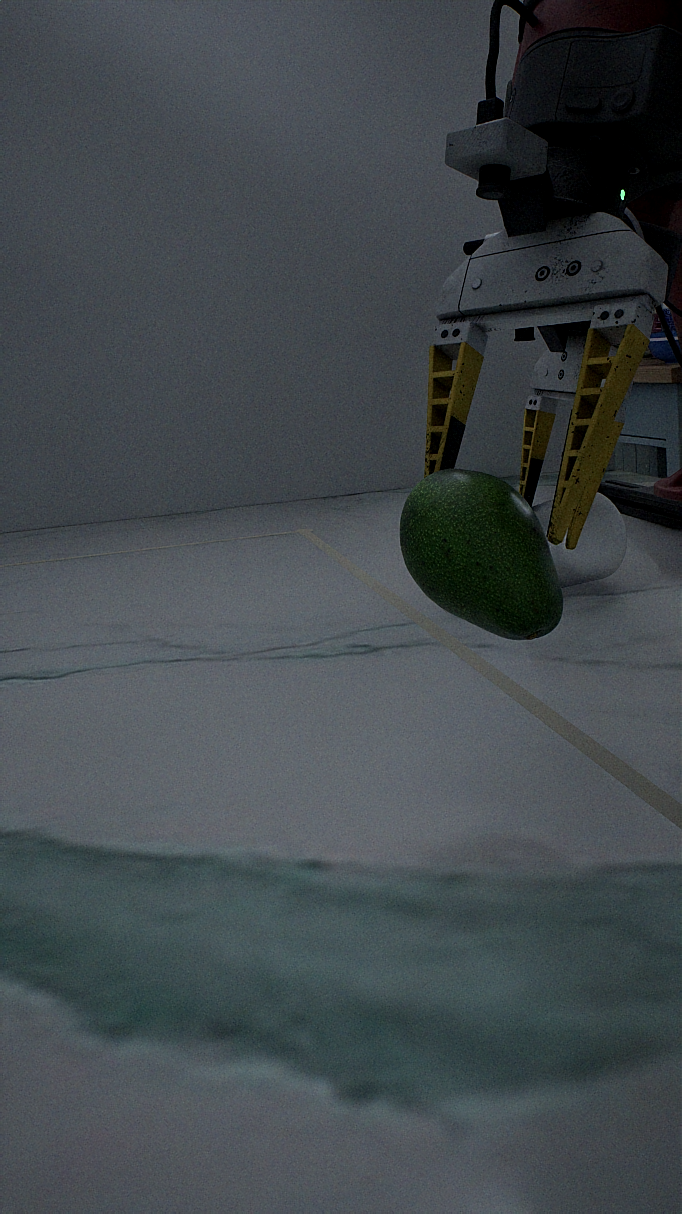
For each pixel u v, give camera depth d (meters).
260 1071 0.373
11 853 0.559
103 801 0.615
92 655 0.927
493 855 0.512
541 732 0.662
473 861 0.508
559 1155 0.324
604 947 0.429
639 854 0.501
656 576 1.034
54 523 1.695
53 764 0.680
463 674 0.788
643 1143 0.326
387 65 1.669
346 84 1.662
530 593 0.535
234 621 1.002
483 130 0.553
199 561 1.310
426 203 1.718
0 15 1.554
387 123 1.684
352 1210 0.310
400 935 0.451
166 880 0.516
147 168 1.628
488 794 0.580
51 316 1.640
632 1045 0.370
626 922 0.446
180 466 1.717
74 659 0.920
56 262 1.627
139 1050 0.390
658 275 0.563
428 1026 0.390
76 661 0.913
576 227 0.591
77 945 0.465
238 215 1.666
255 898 0.491
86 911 0.493
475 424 1.798
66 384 1.661
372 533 1.399
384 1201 0.312
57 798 0.625
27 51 1.569
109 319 1.656
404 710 0.723
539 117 0.591
